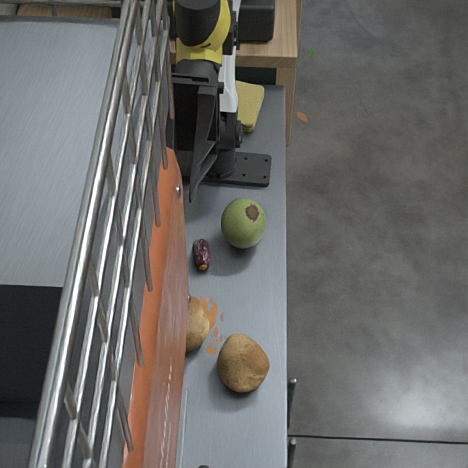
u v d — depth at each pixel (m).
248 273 1.247
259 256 1.268
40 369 0.553
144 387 0.447
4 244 0.481
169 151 0.570
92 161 0.291
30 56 0.521
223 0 0.903
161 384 0.512
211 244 1.282
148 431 0.448
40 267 0.476
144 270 0.470
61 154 0.499
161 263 0.506
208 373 1.135
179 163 1.379
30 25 0.528
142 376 0.448
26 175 0.495
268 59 1.496
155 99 0.464
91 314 0.292
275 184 1.366
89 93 0.512
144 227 0.424
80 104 0.510
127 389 0.416
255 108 1.451
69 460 0.257
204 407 1.102
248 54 1.491
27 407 0.592
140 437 0.431
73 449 0.260
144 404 0.443
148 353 0.461
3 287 0.476
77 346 0.425
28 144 0.501
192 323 1.124
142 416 0.438
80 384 0.274
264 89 1.519
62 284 0.473
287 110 2.433
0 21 0.529
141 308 0.462
